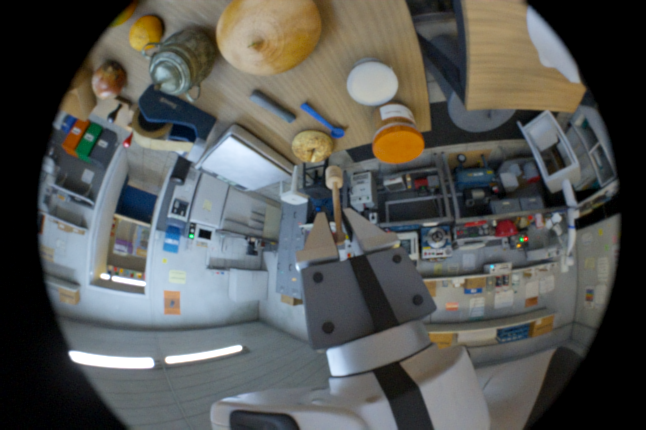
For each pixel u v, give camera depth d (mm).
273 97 279
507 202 1034
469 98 205
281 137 406
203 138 286
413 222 1535
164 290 1616
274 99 284
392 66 199
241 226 2599
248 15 72
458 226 1429
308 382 1308
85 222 593
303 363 1719
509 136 970
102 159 709
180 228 1985
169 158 1687
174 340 1314
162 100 185
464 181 1467
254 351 1815
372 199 2001
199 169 468
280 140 417
